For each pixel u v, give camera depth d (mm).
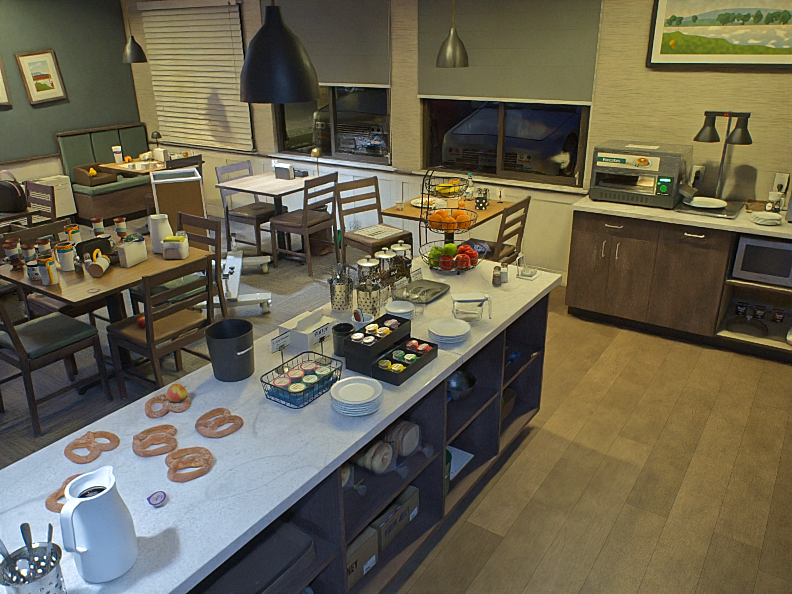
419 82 5400
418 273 3028
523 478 2999
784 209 4132
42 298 3940
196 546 1466
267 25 1715
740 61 4043
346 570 2027
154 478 1696
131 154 7605
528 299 2799
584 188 4912
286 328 2395
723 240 3896
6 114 6504
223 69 6607
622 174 4197
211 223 4134
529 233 5296
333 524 1960
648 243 4159
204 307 4658
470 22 4978
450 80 5232
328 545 1989
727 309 4487
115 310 3806
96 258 3520
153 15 6930
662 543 2605
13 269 3571
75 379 3944
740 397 3631
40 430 3384
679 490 2904
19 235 3958
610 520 2732
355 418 1947
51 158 6964
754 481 2954
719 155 4311
